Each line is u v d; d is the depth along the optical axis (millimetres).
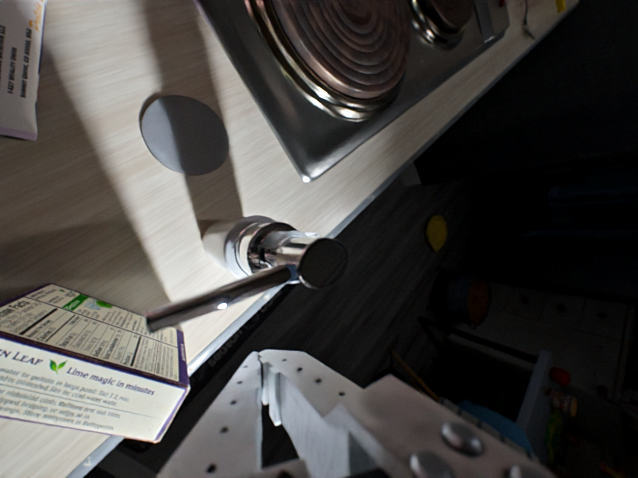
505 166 1198
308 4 203
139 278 163
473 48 393
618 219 3021
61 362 92
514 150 1131
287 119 214
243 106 199
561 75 887
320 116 237
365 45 239
